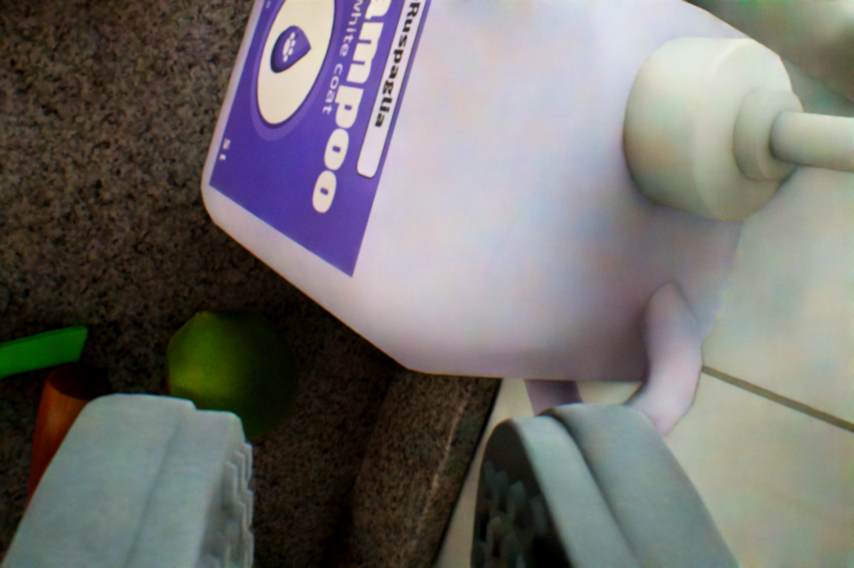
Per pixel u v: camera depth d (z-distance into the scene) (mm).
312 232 252
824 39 84
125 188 347
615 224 202
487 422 398
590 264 202
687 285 231
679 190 188
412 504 382
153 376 356
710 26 221
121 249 346
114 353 345
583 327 208
